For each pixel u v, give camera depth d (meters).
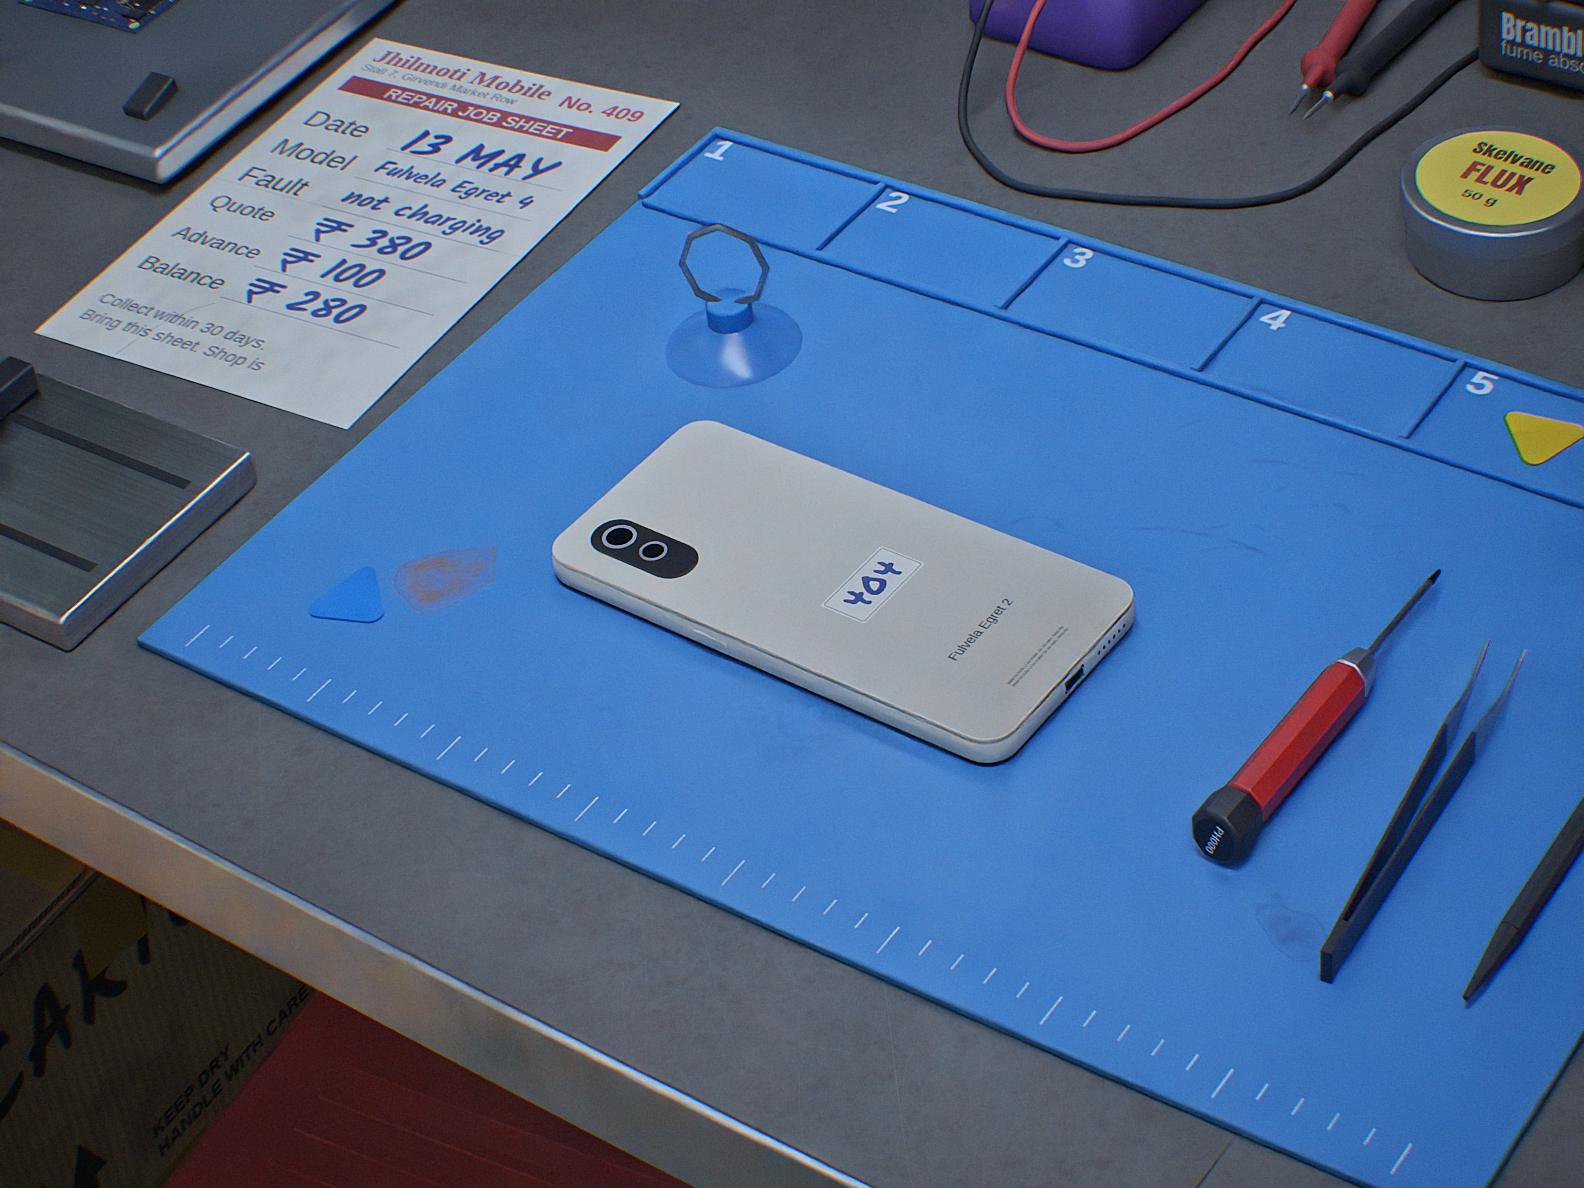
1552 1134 0.803
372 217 1.176
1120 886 0.881
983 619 0.955
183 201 1.200
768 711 0.949
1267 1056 0.829
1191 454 1.019
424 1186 1.284
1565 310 1.061
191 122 1.206
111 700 0.988
